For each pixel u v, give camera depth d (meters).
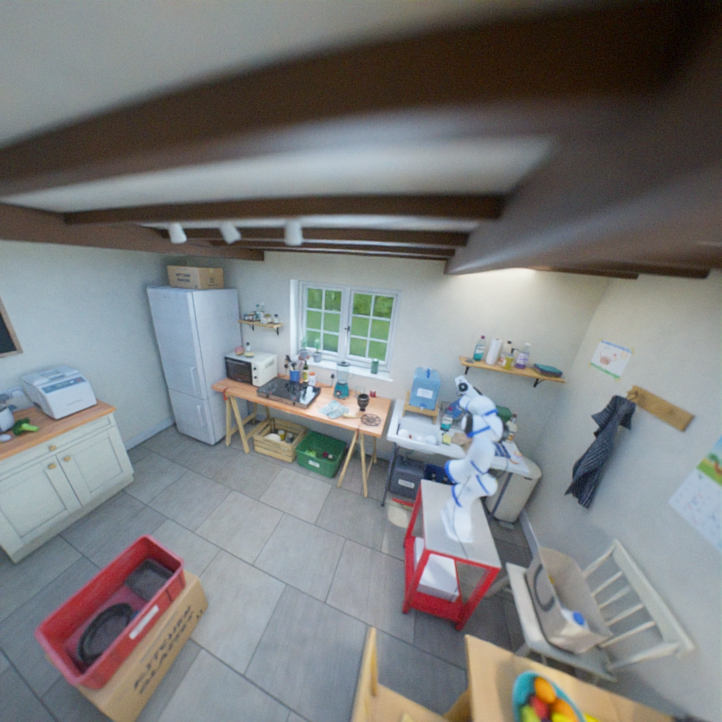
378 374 2.493
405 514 2.096
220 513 1.965
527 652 1.065
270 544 1.770
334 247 1.505
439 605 1.371
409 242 0.995
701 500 0.861
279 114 0.222
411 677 1.172
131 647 0.956
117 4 0.165
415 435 2.052
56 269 1.761
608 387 1.435
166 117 0.262
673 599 0.876
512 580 1.282
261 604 1.422
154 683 1.047
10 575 1.386
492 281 1.840
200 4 0.165
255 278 2.565
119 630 1.017
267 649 1.235
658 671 0.860
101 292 2.073
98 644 0.965
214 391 2.570
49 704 0.968
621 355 1.379
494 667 0.783
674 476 0.977
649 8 0.129
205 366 2.395
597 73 0.146
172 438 2.762
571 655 0.992
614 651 1.044
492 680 0.753
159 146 0.278
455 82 0.173
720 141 0.108
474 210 0.516
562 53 0.149
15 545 1.397
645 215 0.150
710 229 0.145
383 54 0.182
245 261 2.539
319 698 1.086
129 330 2.357
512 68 0.160
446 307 2.018
